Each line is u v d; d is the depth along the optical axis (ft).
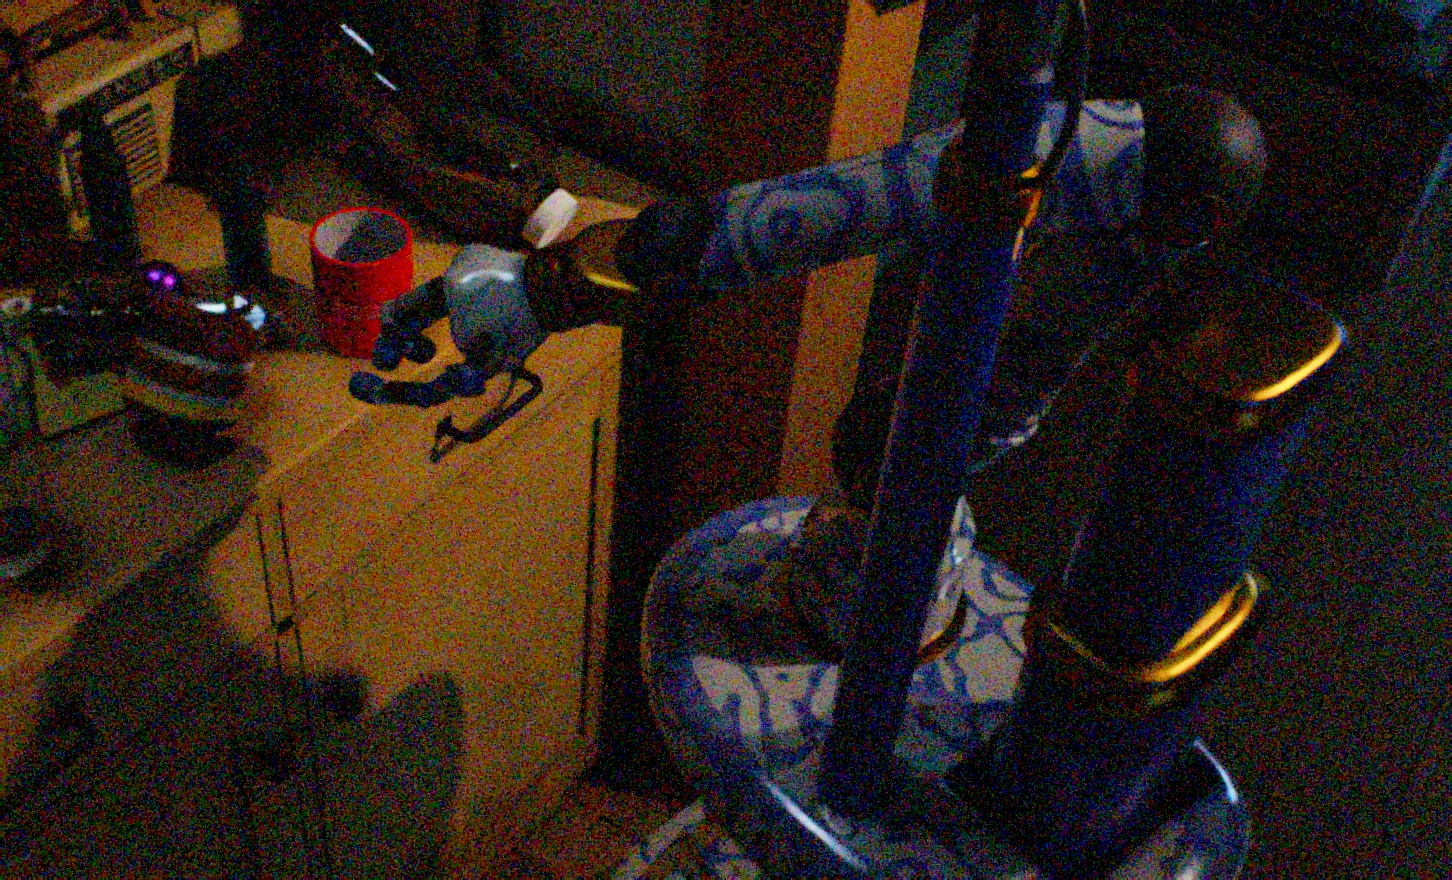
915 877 3.737
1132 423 3.118
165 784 4.217
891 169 3.201
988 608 4.391
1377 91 9.964
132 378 3.828
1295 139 10.329
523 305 3.504
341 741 4.860
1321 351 3.078
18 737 3.609
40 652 3.476
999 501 8.486
